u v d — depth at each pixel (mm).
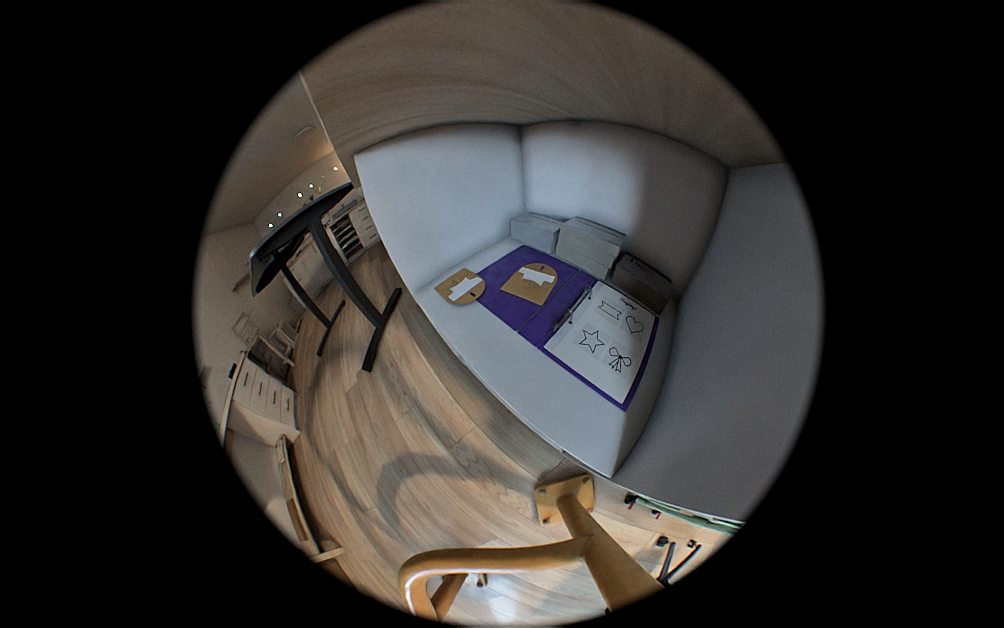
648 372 212
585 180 316
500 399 567
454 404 646
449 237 398
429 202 303
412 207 281
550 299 343
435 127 179
